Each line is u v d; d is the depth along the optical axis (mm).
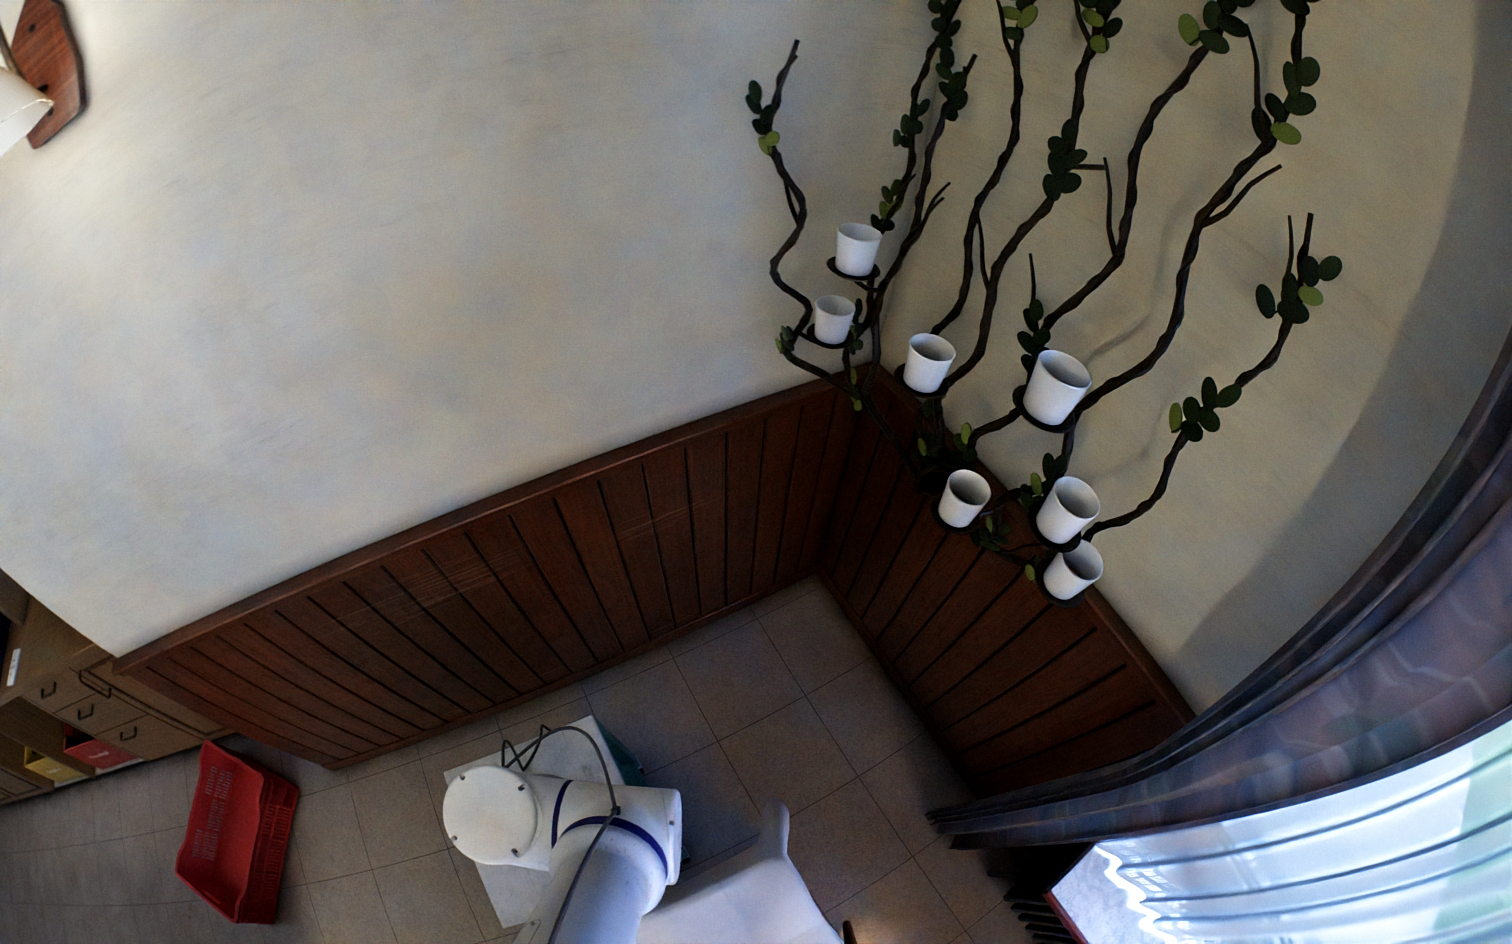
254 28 230
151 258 303
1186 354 544
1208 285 477
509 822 580
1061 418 494
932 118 758
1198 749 477
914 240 683
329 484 679
